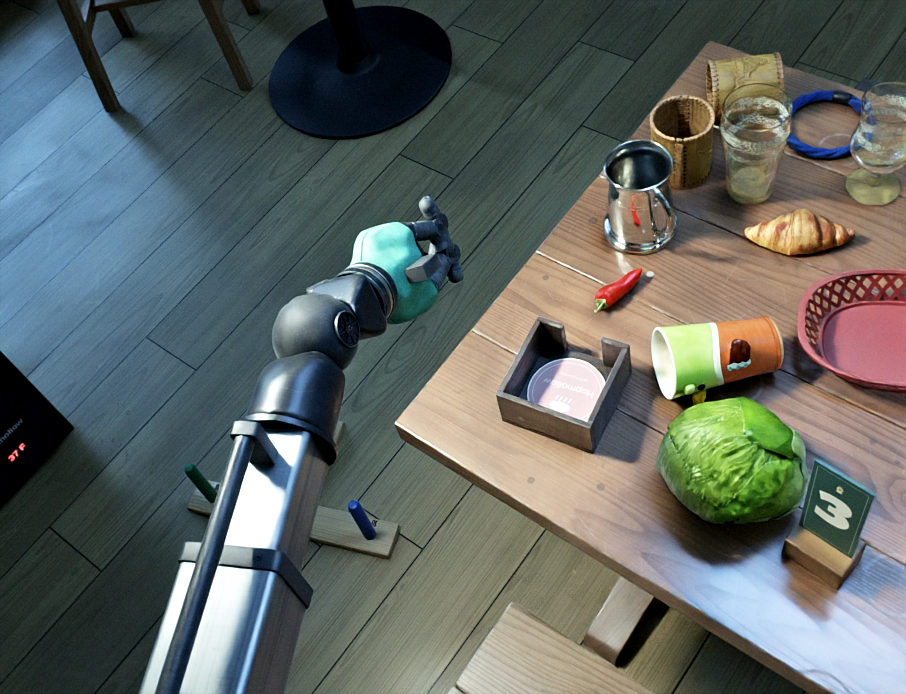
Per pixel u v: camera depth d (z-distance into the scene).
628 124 2.574
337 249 2.515
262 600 0.711
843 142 1.454
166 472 2.246
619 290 1.356
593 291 1.389
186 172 2.761
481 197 2.526
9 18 3.304
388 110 2.731
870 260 1.338
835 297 1.317
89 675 2.018
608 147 2.544
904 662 1.062
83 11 2.824
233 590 0.719
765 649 1.093
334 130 2.730
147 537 2.165
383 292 0.918
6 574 2.176
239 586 0.719
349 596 2.013
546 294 1.400
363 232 0.973
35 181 2.848
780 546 1.152
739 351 1.211
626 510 1.207
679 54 2.679
